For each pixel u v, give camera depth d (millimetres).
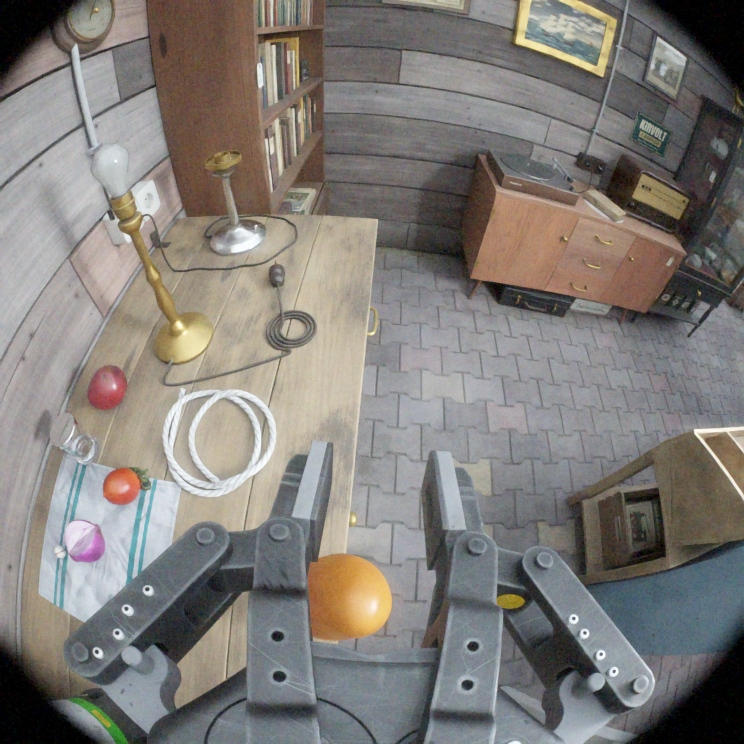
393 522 1224
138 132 585
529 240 1456
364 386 1550
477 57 1086
